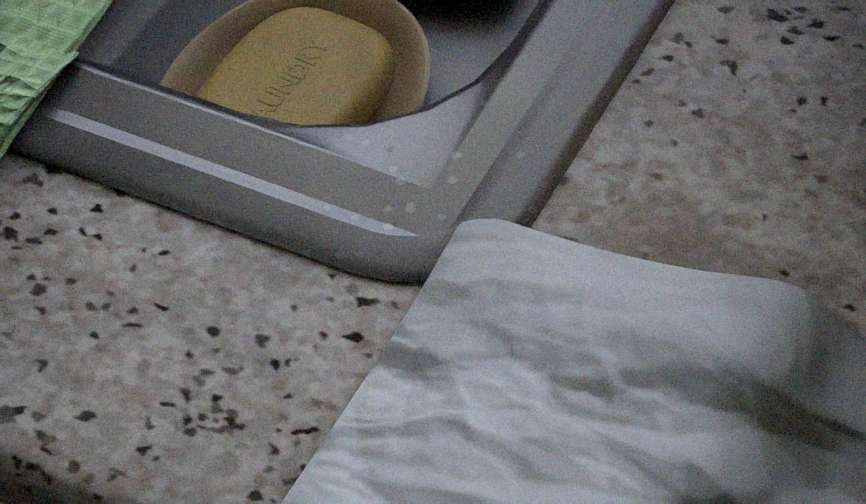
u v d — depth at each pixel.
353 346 0.455
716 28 0.489
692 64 0.485
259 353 0.454
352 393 0.450
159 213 0.470
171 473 0.442
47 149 0.475
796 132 0.476
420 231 0.464
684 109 0.479
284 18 0.636
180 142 0.476
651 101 0.480
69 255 0.466
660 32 0.489
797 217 0.466
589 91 0.478
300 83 0.625
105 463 0.444
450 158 0.472
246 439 0.446
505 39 0.660
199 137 0.476
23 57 0.478
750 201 0.468
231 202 0.467
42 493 0.447
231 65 0.629
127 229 0.468
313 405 0.449
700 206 0.468
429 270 0.460
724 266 0.461
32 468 0.445
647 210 0.468
